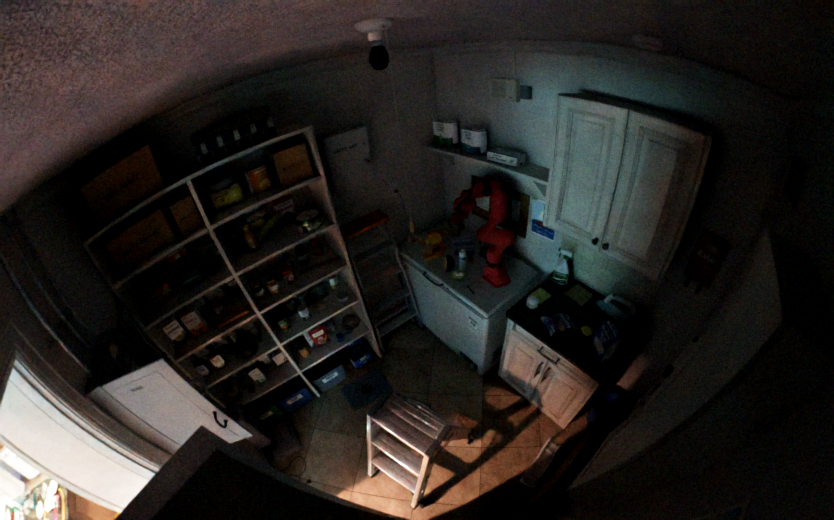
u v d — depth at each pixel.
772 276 0.266
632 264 1.158
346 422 2.153
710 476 0.311
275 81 1.355
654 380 1.582
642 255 1.091
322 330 2.191
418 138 2.219
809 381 0.136
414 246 2.490
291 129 1.364
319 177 1.510
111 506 0.566
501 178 2.049
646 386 1.660
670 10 0.243
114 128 0.590
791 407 0.165
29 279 0.345
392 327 2.614
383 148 2.076
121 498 0.617
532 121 1.589
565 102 1.059
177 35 0.233
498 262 1.981
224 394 1.853
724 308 0.504
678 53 0.606
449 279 2.121
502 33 1.051
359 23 0.595
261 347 1.828
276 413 2.129
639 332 1.589
